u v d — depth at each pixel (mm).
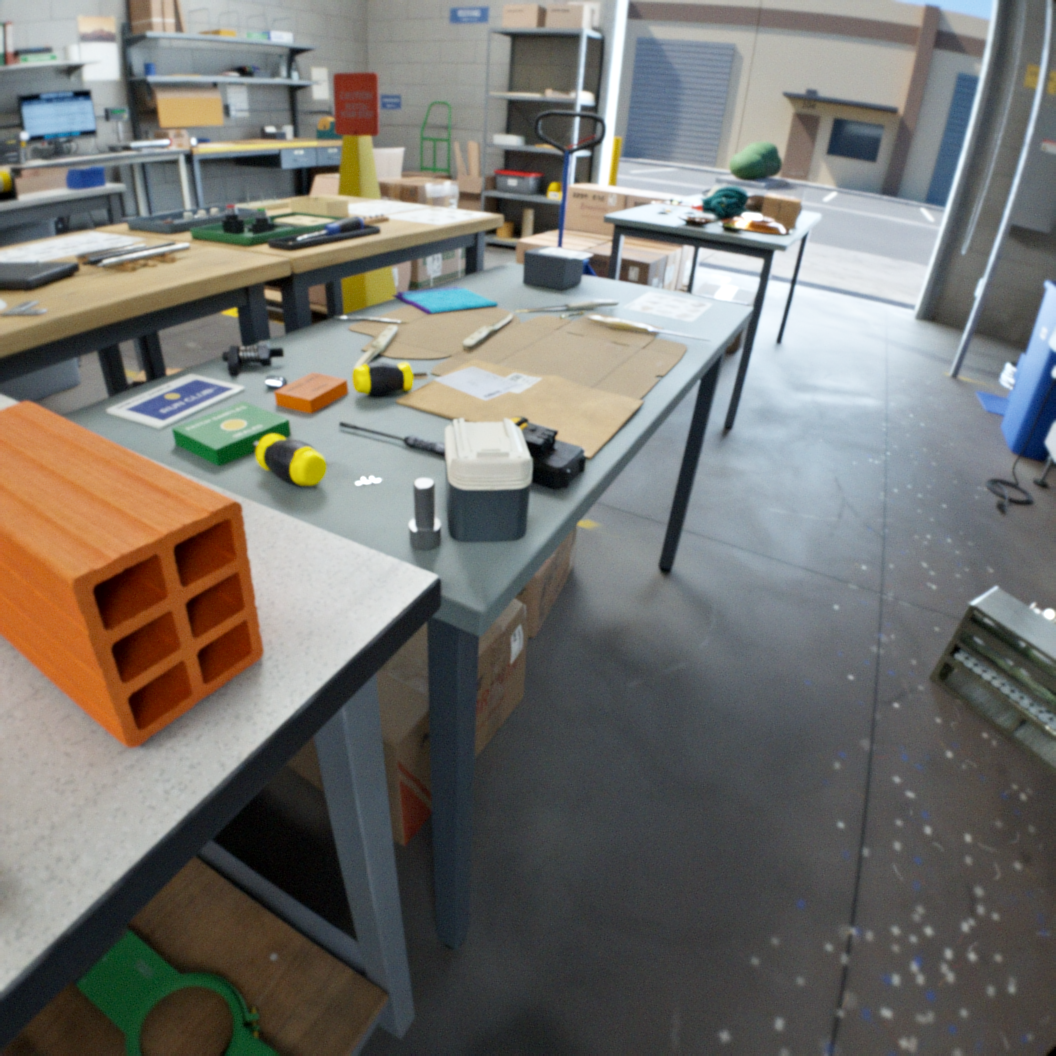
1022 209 4310
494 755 1332
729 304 1516
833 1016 925
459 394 911
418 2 5766
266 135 5350
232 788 305
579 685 1511
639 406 920
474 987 954
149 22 3976
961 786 1308
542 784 1281
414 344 1099
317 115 5989
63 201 2179
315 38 5621
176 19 4152
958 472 2641
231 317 3799
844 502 2342
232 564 326
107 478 322
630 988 964
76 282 928
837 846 1188
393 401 894
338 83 2628
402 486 700
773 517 2217
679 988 966
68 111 3738
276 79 5087
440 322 1219
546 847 1167
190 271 996
